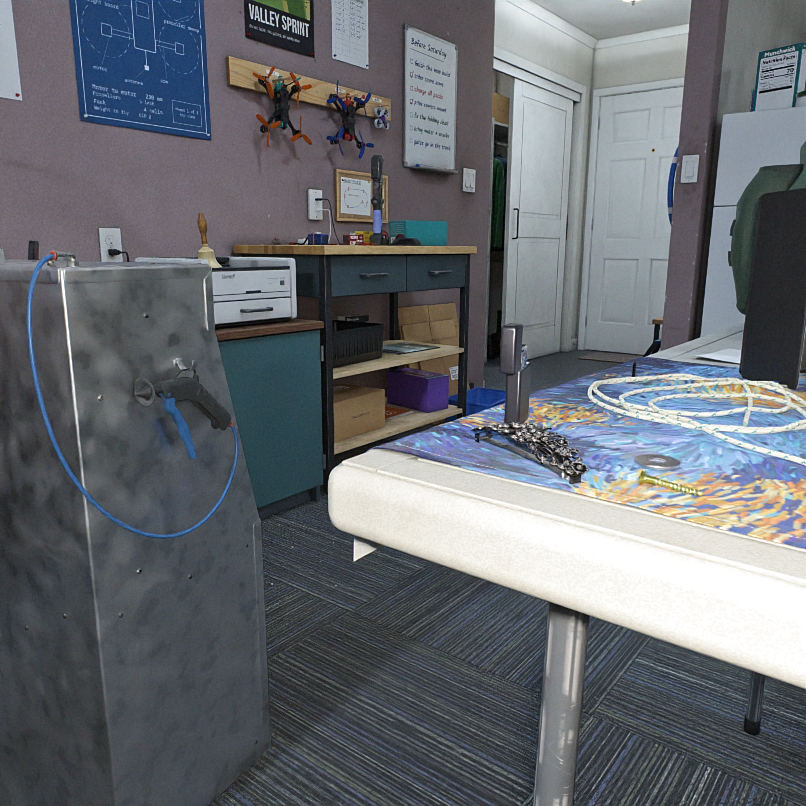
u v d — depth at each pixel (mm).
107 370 825
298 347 2172
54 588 881
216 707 1070
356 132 2926
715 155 3122
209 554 1018
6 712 998
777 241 577
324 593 1745
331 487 381
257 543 1113
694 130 3015
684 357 756
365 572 1858
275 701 1330
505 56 4442
